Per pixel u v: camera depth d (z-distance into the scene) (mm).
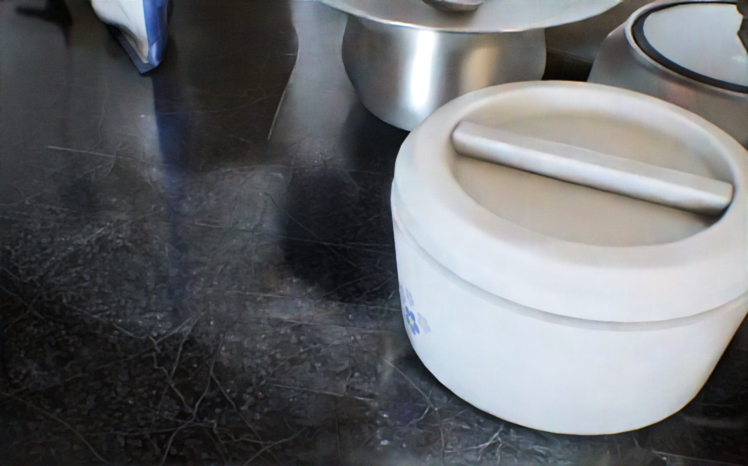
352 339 475
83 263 516
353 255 531
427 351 444
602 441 427
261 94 680
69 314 482
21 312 481
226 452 413
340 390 446
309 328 480
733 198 409
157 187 578
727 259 377
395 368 459
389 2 586
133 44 734
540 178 434
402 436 424
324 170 601
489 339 398
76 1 801
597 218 410
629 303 365
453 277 394
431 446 420
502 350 398
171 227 546
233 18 786
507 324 386
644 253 372
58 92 671
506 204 415
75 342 465
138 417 427
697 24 573
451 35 586
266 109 663
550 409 413
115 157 604
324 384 449
